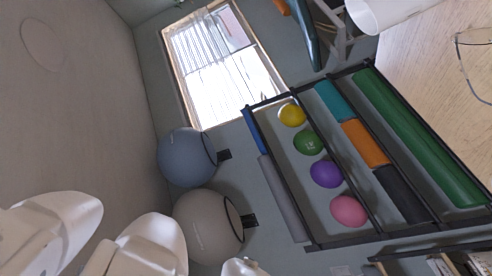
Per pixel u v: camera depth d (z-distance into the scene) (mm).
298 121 2253
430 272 1714
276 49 2904
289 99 2607
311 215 2149
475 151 499
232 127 2795
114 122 2540
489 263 1511
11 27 1903
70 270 1432
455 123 513
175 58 3578
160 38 3862
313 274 1997
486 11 343
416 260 1765
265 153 2263
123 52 3581
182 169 2371
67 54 2373
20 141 1531
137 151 2669
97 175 1977
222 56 3187
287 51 2830
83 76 2437
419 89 569
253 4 3312
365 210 1803
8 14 1939
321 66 2455
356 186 2080
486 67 385
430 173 1743
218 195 2238
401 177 1781
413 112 1879
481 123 449
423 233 1648
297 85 2630
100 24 3336
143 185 2472
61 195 60
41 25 2145
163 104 3390
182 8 3948
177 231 58
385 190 1824
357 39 2449
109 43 3308
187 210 2155
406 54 551
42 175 1555
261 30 3099
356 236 1962
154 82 3625
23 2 2162
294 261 2085
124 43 3774
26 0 2210
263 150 2221
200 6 3773
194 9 3810
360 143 1968
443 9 406
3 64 1684
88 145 2046
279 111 2370
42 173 1562
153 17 4208
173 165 2406
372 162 1891
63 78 2160
